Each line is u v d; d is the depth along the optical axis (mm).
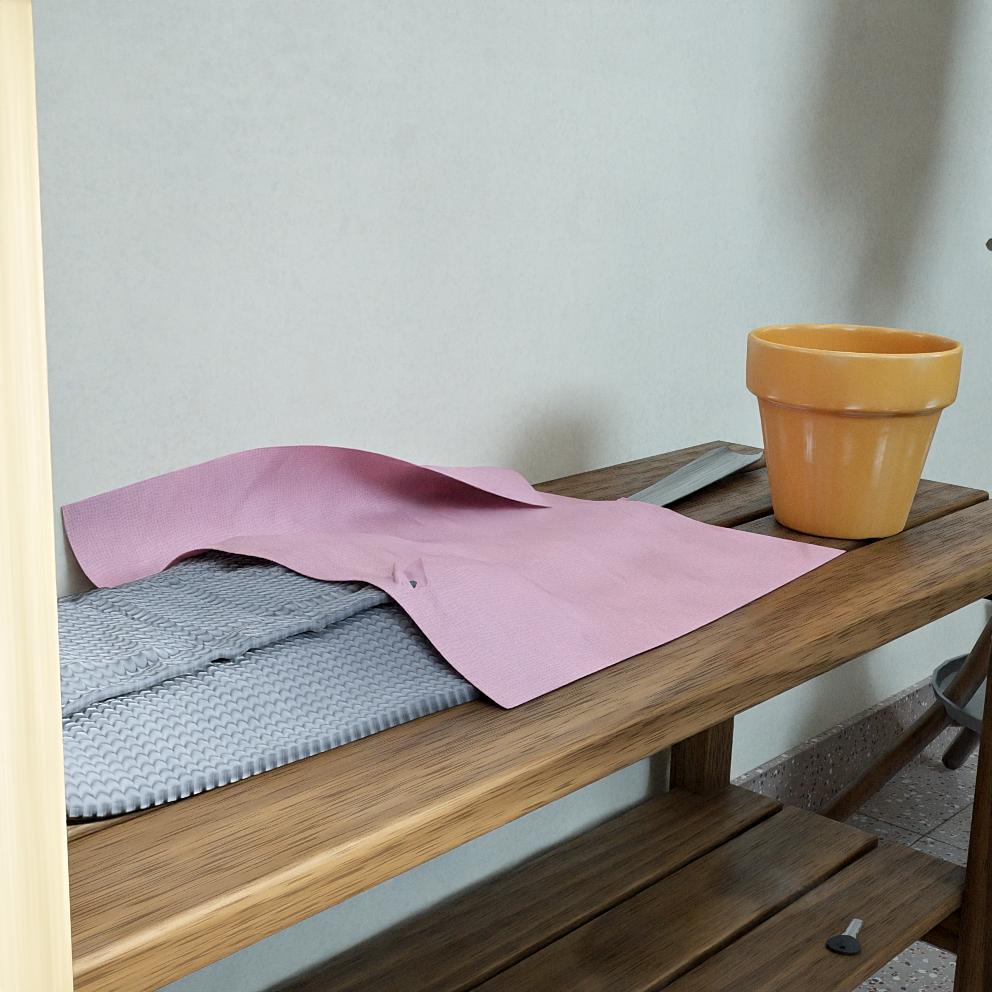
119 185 866
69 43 828
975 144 1639
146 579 808
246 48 914
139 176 875
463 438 1119
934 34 1530
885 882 1198
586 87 1151
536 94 1111
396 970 1056
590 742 695
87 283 862
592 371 1218
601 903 1154
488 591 799
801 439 1016
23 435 259
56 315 851
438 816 624
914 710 1753
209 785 628
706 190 1289
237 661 696
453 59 1043
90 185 853
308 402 1001
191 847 581
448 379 1096
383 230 1023
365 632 744
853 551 1006
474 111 1067
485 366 1123
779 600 899
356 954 1075
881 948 1102
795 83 1360
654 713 730
